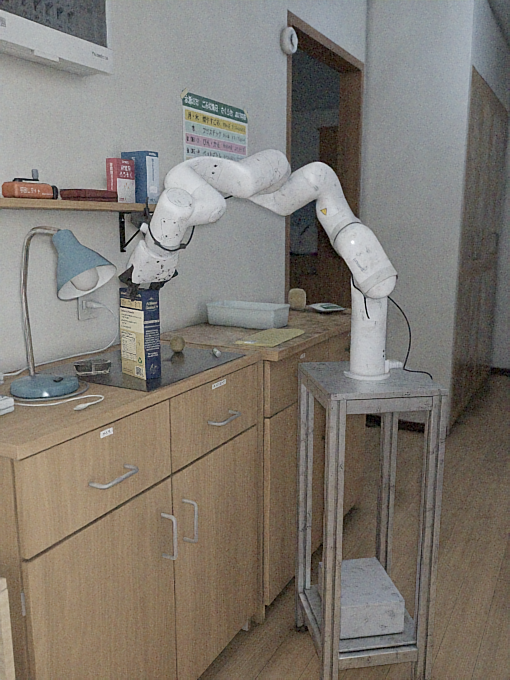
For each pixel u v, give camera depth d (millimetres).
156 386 1373
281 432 1911
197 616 1601
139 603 1371
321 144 4205
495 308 5131
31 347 1355
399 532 2553
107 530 1251
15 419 1151
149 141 1915
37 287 1576
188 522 1521
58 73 1573
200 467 1547
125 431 1273
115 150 1784
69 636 1180
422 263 3598
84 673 1228
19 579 1088
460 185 3426
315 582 2197
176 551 1411
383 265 1490
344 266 3755
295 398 1984
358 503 2817
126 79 1798
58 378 1335
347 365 1768
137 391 1343
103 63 1569
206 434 1558
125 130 1814
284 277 2863
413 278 3638
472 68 3376
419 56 3417
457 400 3929
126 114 1812
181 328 2147
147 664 1420
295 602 1941
